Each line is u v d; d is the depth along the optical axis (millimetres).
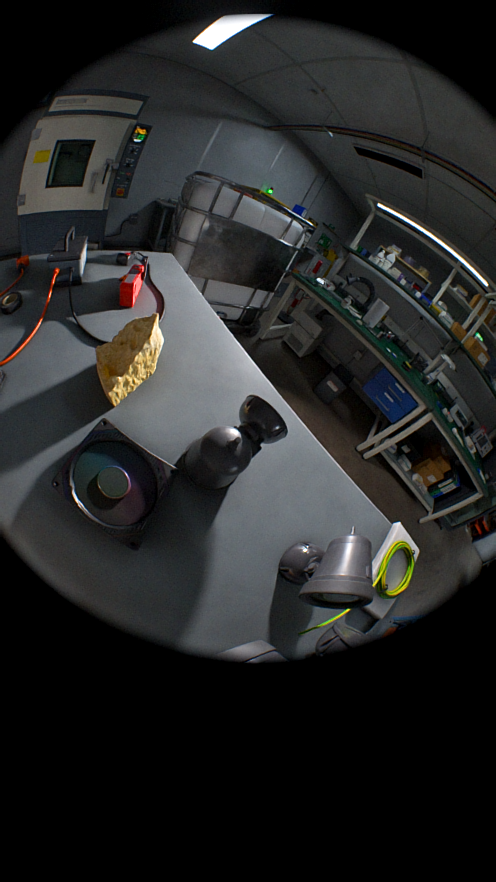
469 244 1618
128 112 464
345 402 1741
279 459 264
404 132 764
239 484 210
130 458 159
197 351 367
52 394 156
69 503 74
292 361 1876
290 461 268
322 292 1426
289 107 1303
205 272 1197
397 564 102
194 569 94
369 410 1814
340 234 5439
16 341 147
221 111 1333
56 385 168
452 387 1121
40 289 241
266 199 975
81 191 718
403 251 4597
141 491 137
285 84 793
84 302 301
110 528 83
